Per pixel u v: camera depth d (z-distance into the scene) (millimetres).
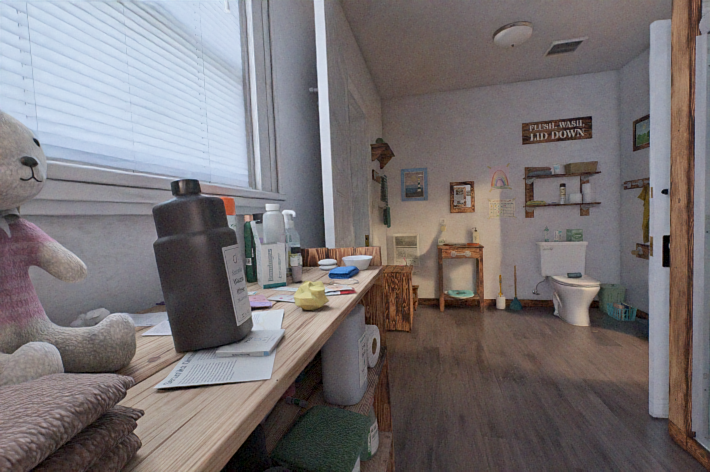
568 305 3231
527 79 3657
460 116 3883
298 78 1463
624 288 3397
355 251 1034
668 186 1652
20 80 470
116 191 567
